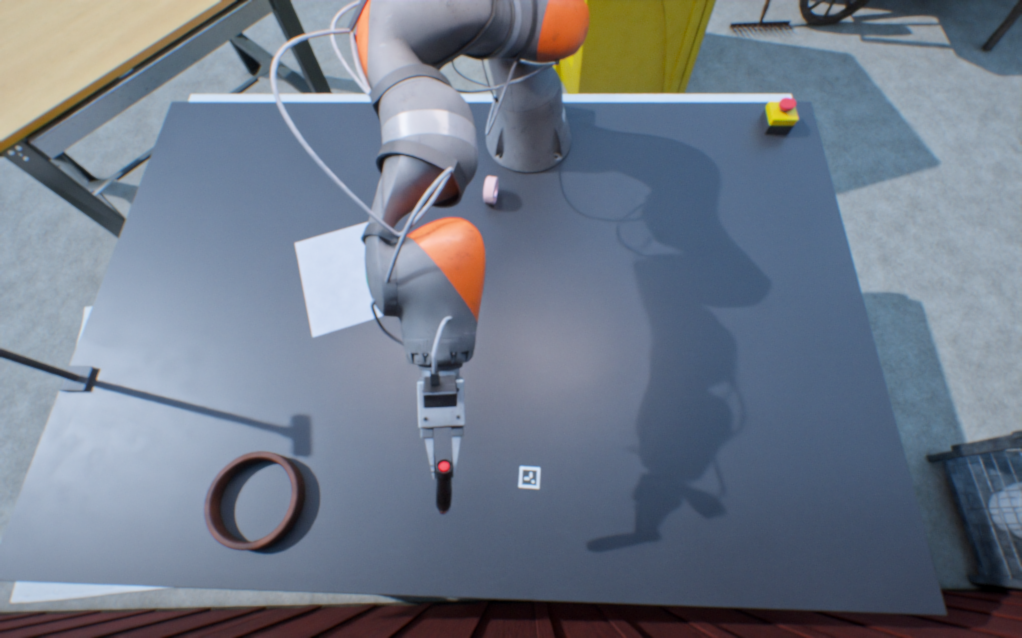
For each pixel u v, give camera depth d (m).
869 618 1.290
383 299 0.633
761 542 0.983
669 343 1.147
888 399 1.084
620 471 1.042
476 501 1.027
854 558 0.967
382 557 0.991
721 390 1.102
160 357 1.168
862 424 1.065
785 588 0.951
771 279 1.203
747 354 1.132
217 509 1.023
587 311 1.184
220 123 1.443
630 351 1.142
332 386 1.130
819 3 2.689
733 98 1.431
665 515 1.006
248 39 2.530
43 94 1.578
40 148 1.609
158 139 1.426
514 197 1.315
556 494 1.028
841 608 0.936
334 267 1.248
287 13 1.949
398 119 0.656
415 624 1.371
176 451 1.083
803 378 1.107
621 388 1.110
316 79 2.228
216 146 1.410
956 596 1.615
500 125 1.273
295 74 2.426
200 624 1.411
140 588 1.794
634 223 1.274
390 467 1.057
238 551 1.002
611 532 0.997
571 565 0.976
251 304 1.215
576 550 0.986
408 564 0.985
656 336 1.155
